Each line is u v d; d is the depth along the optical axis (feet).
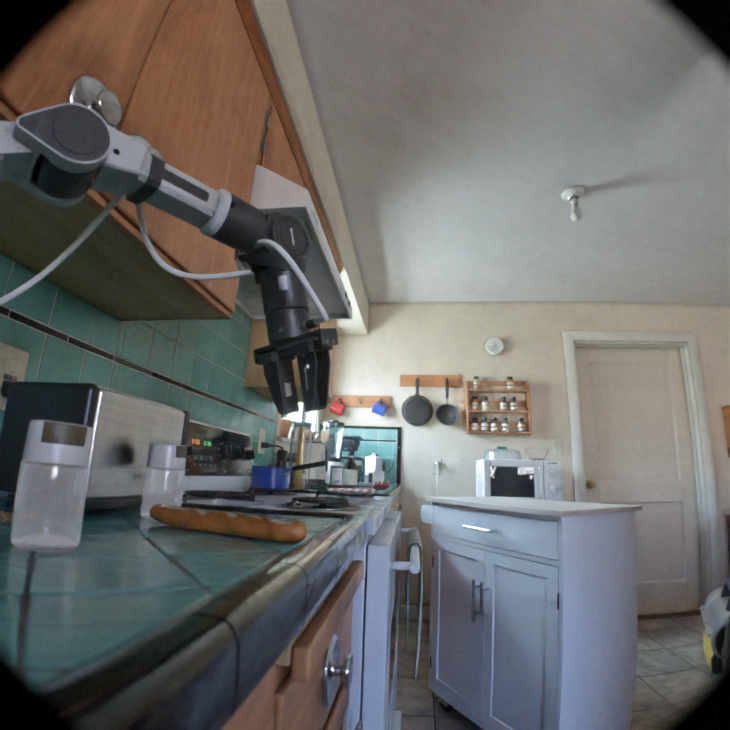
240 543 1.472
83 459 1.152
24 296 2.239
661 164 5.540
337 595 1.654
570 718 3.523
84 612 0.647
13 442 1.717
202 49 2.350
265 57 3.383
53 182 1.138
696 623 7.724
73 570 0.893
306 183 4.985
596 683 3.752
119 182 1.278
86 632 0.567
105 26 1.502
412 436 10.046
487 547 4.830
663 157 5.399
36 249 2.048
